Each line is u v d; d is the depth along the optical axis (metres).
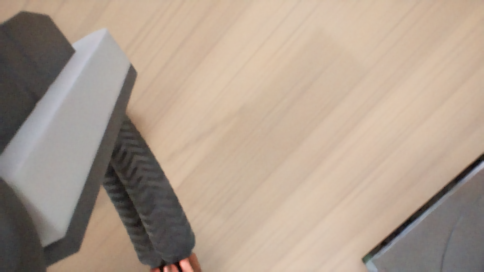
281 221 0.121
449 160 0.130
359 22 0.093
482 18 0.103
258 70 0.092
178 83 0.087
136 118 0.089
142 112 0.089
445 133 0.122
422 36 0.100
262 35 0.087
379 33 0.096
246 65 0.090
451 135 0.123
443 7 0.097
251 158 0.105
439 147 0.125
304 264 0.136
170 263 0.062
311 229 0.128
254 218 0.117
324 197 0.121
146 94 0.087
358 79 0.101
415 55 0.103
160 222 0.061
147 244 0.064
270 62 0.091
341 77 0.099
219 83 0.090
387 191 0.129
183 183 0.102
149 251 0.064
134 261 0.112
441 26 0.100
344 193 0.123
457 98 0.116
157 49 0.082
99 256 0.107
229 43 0.086
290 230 0.125
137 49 0.081
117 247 0.107
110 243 0.106
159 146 0.095
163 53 0.083
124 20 0.077
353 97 0.104
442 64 0.107
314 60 0.095
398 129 0.115
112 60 0.054
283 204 0.118
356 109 0.106
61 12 0.073
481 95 0.118
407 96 0.109
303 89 0.098
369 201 0.129
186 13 0.080
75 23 0.075
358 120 0.109
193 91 0.090
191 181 0.103
